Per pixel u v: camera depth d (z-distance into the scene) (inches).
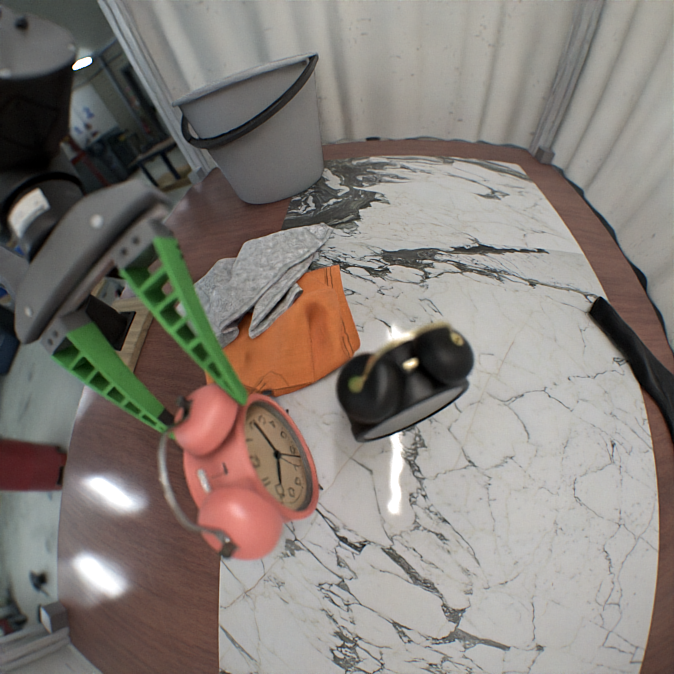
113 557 6.90
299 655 4.76
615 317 7.88
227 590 6.34
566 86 9.87
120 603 5.60
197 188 21.77
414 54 12.41
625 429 6.42
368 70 14.59
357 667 4.31
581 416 7.33
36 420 48.72
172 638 4.94
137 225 3.39
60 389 52.63
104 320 11.04
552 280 10.50
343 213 14.96
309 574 6.57
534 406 8.07
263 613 5.81
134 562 6.86
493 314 10.23
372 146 19.83
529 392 8.37
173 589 6.29
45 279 2.89
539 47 8.81
